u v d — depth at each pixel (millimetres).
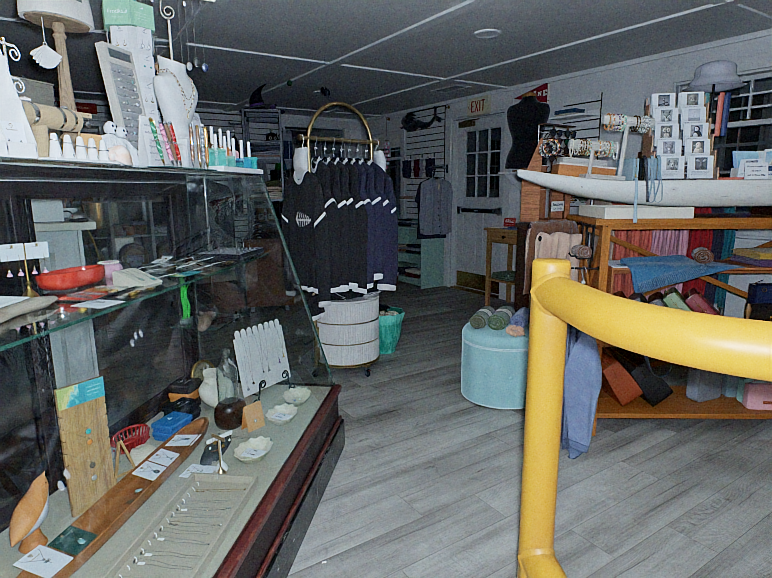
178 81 1661
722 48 3682
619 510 1993
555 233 2657
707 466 2299
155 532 1311
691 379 2696
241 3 2870
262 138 7031
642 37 3600
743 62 3569
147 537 1292
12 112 987
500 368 2831
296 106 6479
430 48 3834
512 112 4931
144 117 1469
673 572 1671
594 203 3293
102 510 1387
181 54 3940
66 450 1349
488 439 2563
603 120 2348
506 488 2145
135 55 1707
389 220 3316
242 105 6257
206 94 5606
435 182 6087
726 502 2037
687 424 2704
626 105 4322
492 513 1982
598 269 2438
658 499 2061
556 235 2645
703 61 3795
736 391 2741
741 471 2256
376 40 3614
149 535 1300
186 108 1700
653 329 758
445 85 5231
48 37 3473
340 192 3182
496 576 1661
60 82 1411
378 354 3533
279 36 3498
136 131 1638
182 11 2991
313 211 3009
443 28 3355
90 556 1206
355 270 3189
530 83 5095
